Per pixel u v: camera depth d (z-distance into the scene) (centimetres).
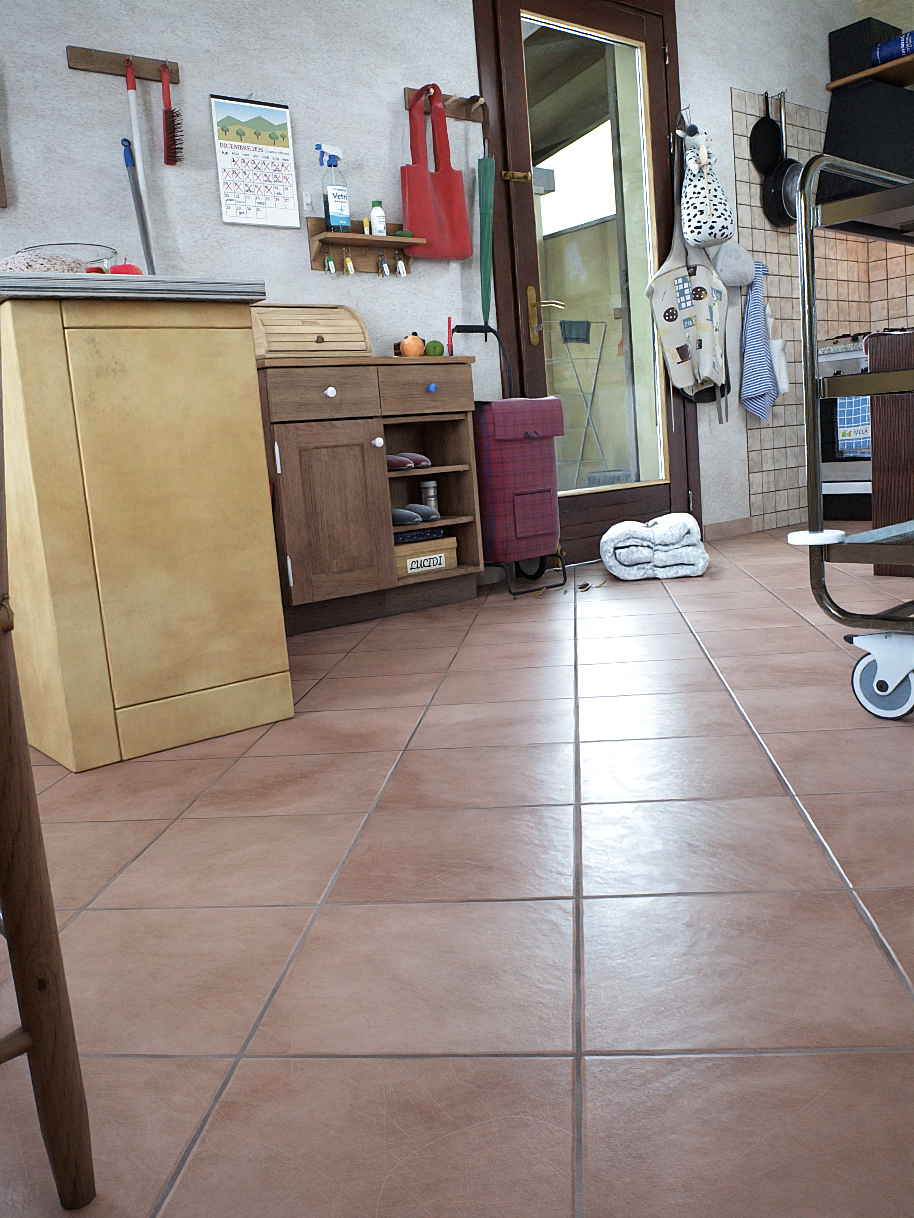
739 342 473.3
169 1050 92.3
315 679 244.3
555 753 171.4
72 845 146.5
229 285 190.6
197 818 153.9
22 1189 75.0
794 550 409.9
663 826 135.8
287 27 319.0
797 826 131.8
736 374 473.5
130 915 121.6
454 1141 77.0
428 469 330.5
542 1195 70.5
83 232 284.6
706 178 415.9
